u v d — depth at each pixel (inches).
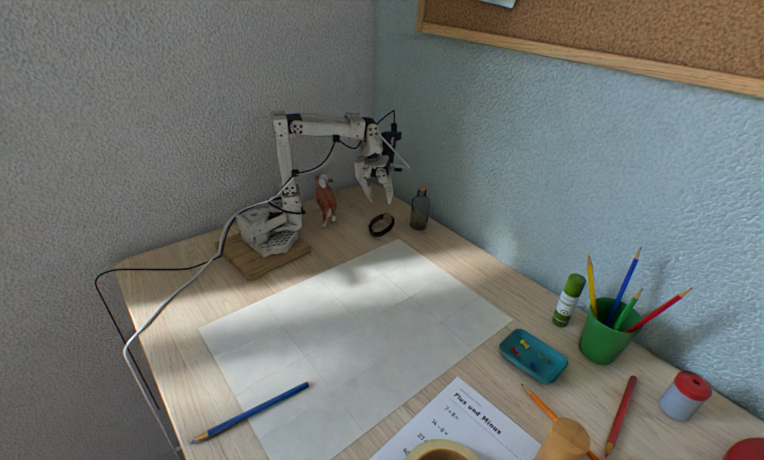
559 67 23.31
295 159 35.48
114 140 25.82
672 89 19.44
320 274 28.59
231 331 23.77
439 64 30.24
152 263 28.76
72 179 25.31
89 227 27.23
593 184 24.08
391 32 33.06
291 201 28.76
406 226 34.61
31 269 26.15
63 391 31.47
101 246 28.30
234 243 30.27
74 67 22.86
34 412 30.74
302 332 23.98
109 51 23.55
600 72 21.69
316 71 32.83
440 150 33.24
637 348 24.23
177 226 31.26
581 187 24.74
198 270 28.36
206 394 20.27
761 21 16.01
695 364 22.97
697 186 19.98
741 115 17.79
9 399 29.08
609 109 21.96
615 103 21.63
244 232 28.73
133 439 38.30
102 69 23.73
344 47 33.48
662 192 21.30
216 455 17.79
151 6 23.85
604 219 24.28
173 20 24.88
